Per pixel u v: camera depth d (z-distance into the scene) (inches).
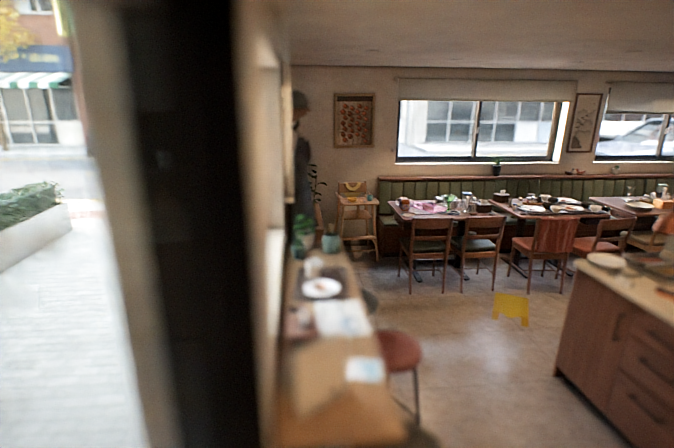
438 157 195.17
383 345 75.91
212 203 28.69
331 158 183.49
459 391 99.91
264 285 39.48
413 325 128.99
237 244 29.86
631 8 59.28
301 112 90.87
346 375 50.74
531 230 185.29
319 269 77.85
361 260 180.39
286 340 58.37
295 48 112.48
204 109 26.62
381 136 182.55
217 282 30.68
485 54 123.66
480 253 148.15
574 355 96.64
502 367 108.93
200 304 31.12
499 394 98.92
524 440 85.49
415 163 190.35
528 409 94.11
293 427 42.92
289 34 87.52
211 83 26.16
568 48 105.83
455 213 151.18
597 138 193.15
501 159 182.93
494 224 143.22
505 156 196.99
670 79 187.37
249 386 34.01
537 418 91.43
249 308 31.65
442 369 108.05
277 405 45.99
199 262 30.02
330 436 41.86
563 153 193.87
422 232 180.13
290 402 46.46
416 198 187.85
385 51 118.25
